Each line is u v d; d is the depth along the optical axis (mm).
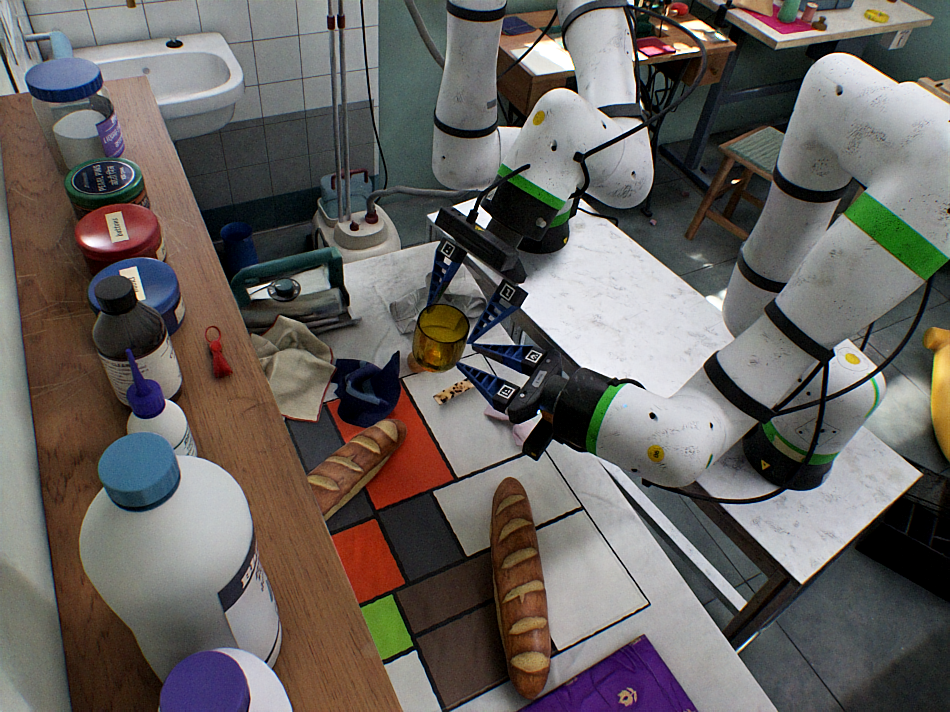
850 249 822
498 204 956
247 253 2539
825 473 1200
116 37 2076
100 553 345
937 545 2067
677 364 1382
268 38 2289
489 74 1302
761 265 1100
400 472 1171
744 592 1960
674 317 1473
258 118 2464
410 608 1018
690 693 973
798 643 1874
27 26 1807
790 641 1878
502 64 2474
